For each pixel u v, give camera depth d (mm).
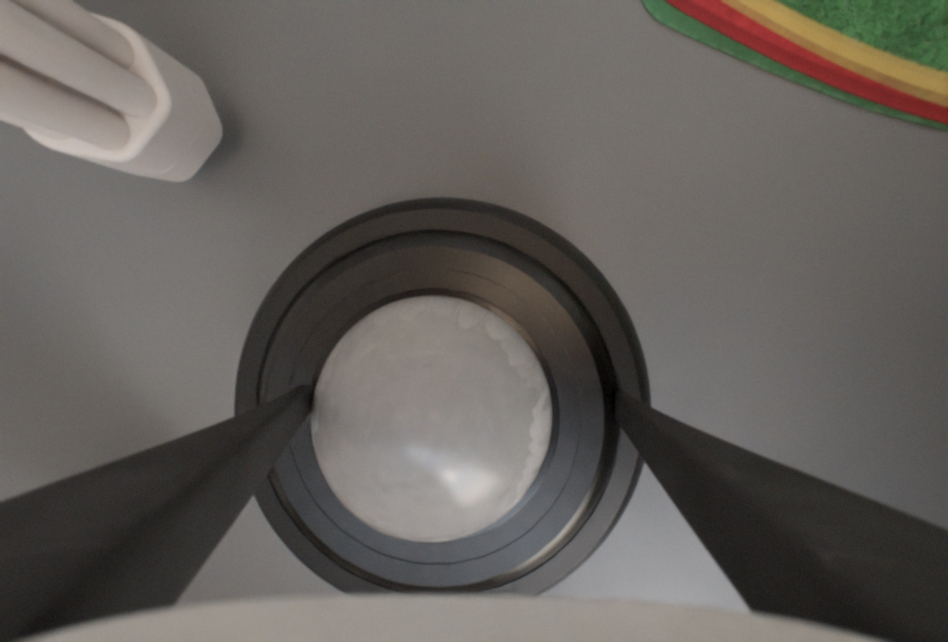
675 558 218
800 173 211
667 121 214
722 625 51
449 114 220
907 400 210
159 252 230
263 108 226
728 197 213
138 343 232
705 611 52
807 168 210
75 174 232
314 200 225
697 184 213
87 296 233
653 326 216
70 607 65
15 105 147
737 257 213
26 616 63
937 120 206
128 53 173
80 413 234
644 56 214
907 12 202
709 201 213
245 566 231
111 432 234
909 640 65
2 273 235
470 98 219
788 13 204
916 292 209
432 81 220
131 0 228
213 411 230
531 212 218
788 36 207
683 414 216
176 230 230
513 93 218
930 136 208
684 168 214
